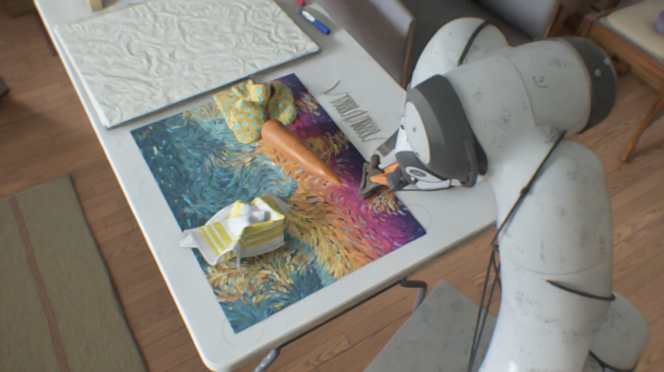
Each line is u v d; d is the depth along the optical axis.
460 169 0.546
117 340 1.792
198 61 1.514
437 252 1.188
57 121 2.405
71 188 2.169
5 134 2.347
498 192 0.548
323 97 1.476
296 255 1.166
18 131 2.360
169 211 1.226
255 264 1.149
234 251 1.155
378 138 1.387
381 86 1.512
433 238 1.208
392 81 1.527
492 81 0.533
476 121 0.528
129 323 1.841
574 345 0.569
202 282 1.120
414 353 1.019
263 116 1.388
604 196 0.510
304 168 1.317
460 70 0.555
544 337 0.573
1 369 1.725
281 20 1.646
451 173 0.556
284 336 1.058
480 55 0.606
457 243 1.208
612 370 0.621
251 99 1.412
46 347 1.774
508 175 0.527
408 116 0.563
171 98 1.420
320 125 1.409
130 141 1.352
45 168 2.239
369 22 1.954
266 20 1.643
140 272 1.961
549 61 0.540
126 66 1.490
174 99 1.418
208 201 1.246
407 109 0.568
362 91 1.497
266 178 1.293
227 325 1.065
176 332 1.827
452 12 2.161
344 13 2.103
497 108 0.528
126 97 1.415
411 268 1.165
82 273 1.940
